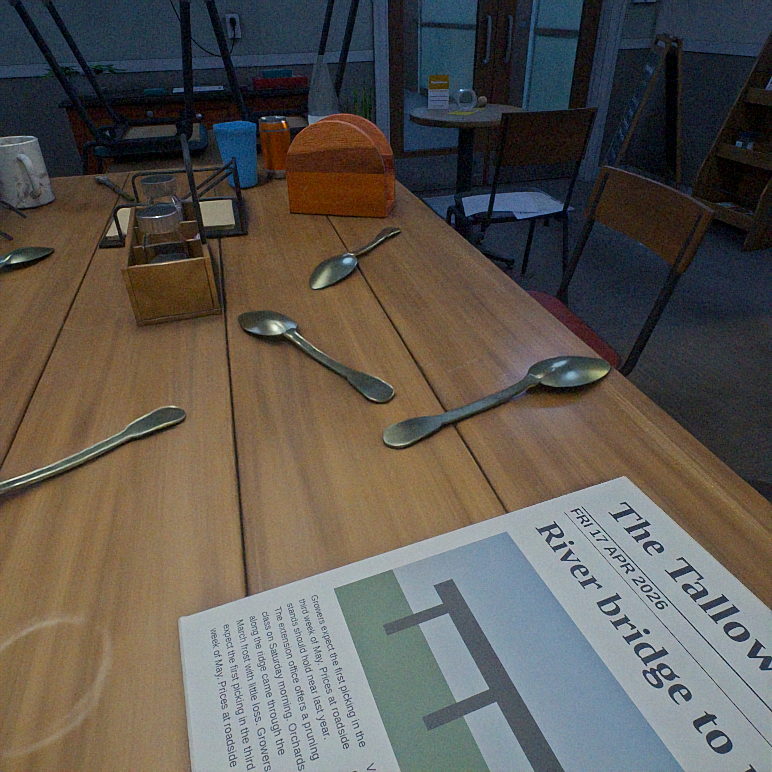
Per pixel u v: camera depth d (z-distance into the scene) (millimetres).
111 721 253
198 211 569
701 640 273
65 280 673
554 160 2155
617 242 3340
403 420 432
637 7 3891
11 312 604
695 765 229
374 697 254
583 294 2760
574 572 308
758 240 3156
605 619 284
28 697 263
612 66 4038
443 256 711
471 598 296
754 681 257
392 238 770
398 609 291
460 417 427
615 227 1139
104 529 347
